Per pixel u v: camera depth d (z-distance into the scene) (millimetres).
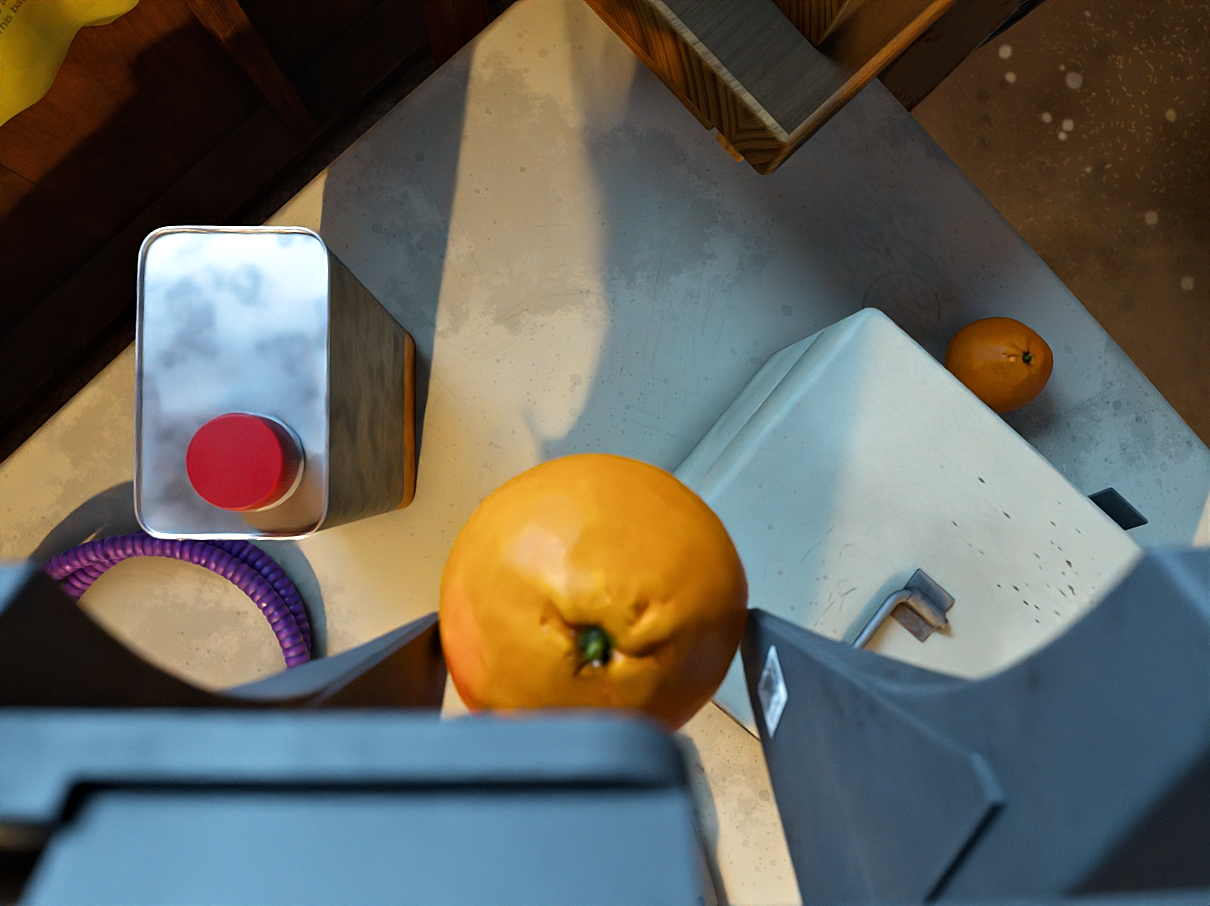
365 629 447
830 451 329
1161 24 1292
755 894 459
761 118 309
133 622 437
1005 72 1268
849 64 310
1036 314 482
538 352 458
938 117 1257
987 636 332
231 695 71
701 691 131
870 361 331
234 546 430
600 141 464
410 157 456
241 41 828
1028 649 333
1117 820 50
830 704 103
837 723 101
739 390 466
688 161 468
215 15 770
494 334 457
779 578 326
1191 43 1295
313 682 95
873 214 476
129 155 963
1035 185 1266
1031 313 481
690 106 376
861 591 328
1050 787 57
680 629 122
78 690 50
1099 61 1281
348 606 446
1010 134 1265
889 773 85
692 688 128
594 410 460
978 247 480
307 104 1087
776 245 471
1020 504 334
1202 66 1296
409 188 456
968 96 1262
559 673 121
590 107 465
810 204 473
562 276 461
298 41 1036
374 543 448
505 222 459
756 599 325
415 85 1137
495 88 461
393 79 1121
